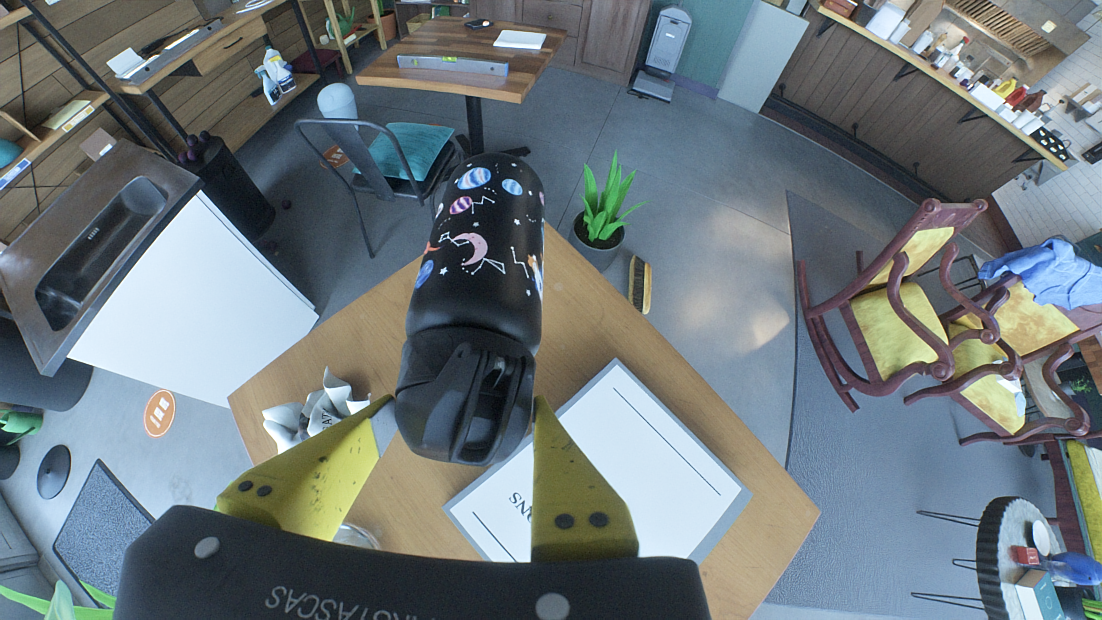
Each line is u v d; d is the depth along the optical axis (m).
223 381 0.985
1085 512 0.746
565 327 0.503
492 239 0.167
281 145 1.976
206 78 1.543
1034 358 1.019
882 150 2.298
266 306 1.102
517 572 0.053
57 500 0.855
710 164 2.079
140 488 0.977
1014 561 0.614
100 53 0.925
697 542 0.340
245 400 0.416
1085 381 1.318
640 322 0.514
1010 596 0.561
